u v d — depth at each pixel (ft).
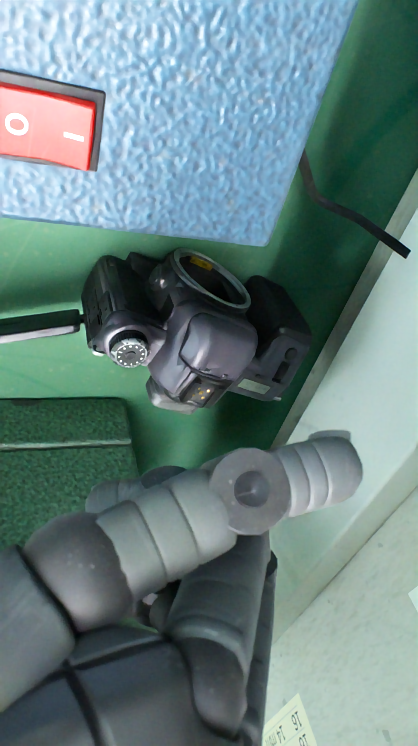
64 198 0.542
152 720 0.225
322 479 0.328
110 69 0.469
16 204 0.533
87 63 0.461
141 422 1.499
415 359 0.961
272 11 0.472
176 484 0.302
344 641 1.338
